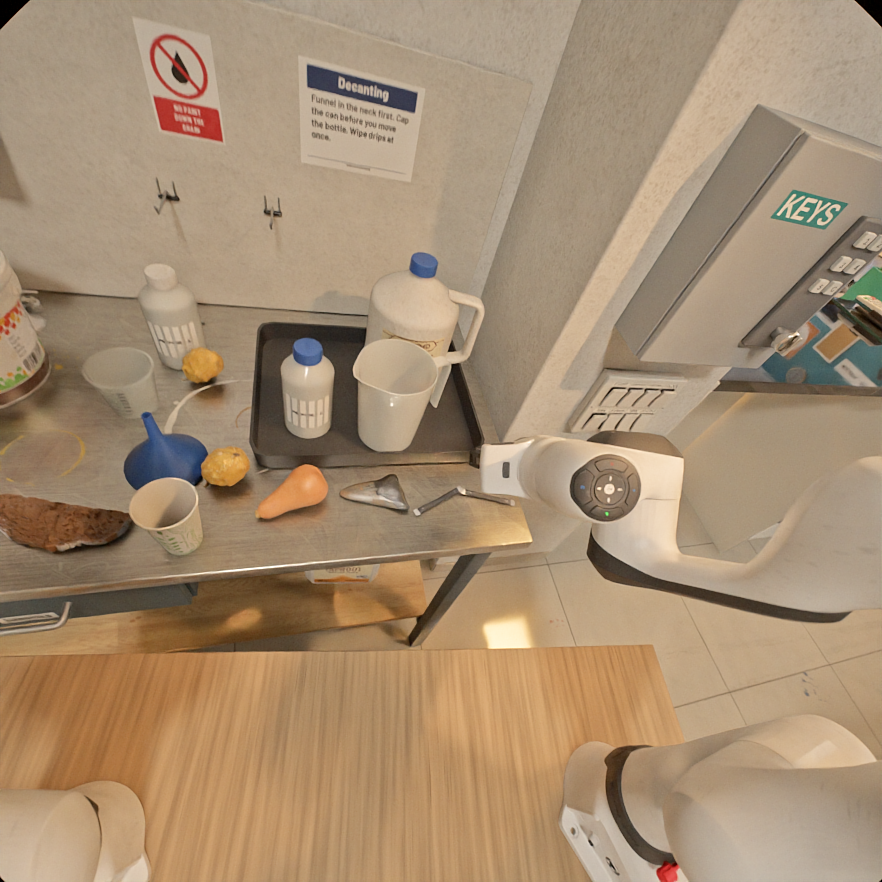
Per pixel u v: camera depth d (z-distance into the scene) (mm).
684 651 1710
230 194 800
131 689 620
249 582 1278
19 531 588
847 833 325
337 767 624
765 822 360
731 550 2101
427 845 597
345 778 619
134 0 588
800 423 1715
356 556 699
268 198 819
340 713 665
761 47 487
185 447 694
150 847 533
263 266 923
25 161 702
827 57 508
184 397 801
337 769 623
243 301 978
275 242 888
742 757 422
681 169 582
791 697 1705
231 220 836
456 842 606
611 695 784
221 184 784
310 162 785
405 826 603
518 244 933
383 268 986
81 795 318
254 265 917
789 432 1755
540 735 715
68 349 801
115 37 612
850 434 1558
